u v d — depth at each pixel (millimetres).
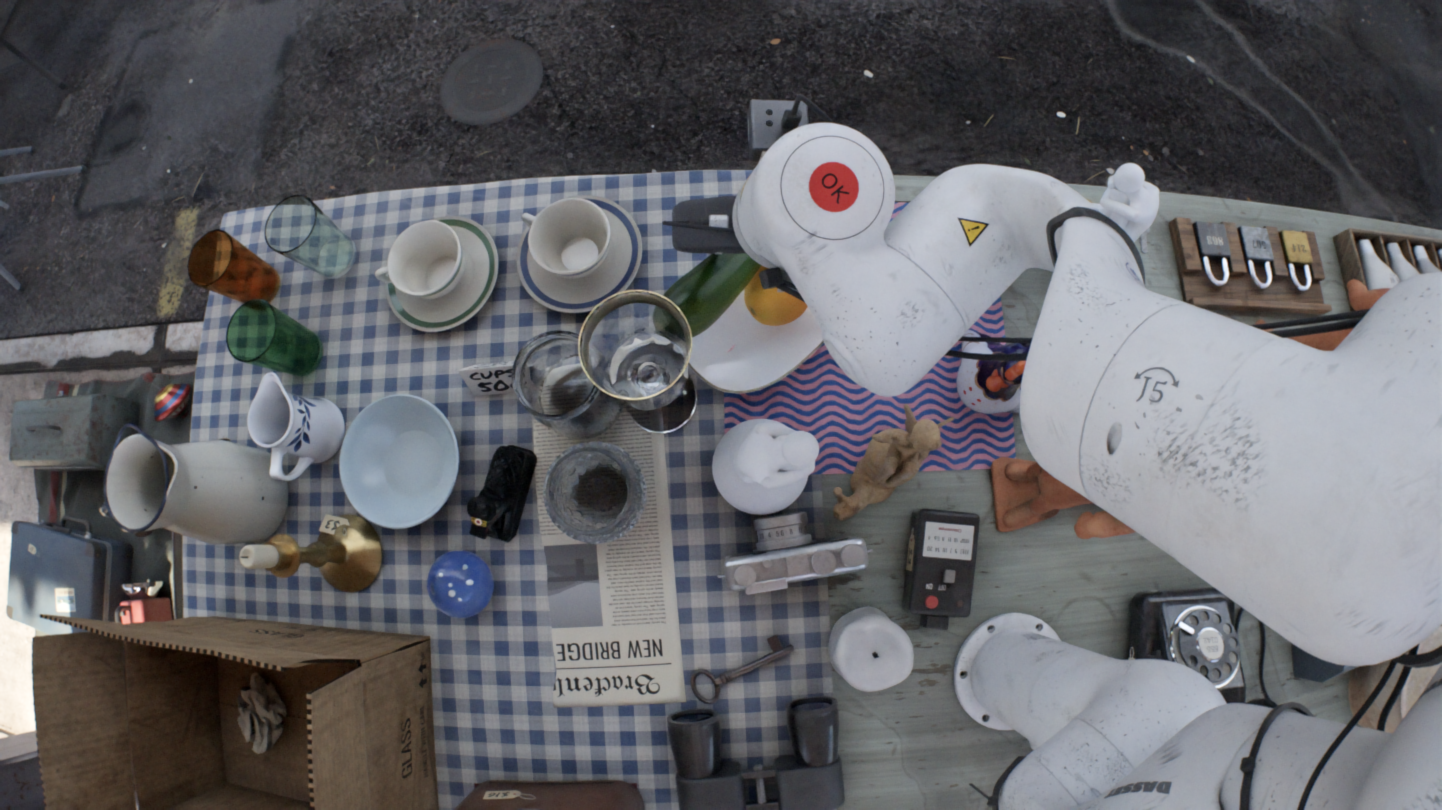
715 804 589
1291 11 1725
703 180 757
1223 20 1703
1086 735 382
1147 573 671
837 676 657
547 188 758
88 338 1532
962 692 642
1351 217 754
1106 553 676
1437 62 1717
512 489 656
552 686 656
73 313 1548
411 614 670
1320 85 1666
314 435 655
